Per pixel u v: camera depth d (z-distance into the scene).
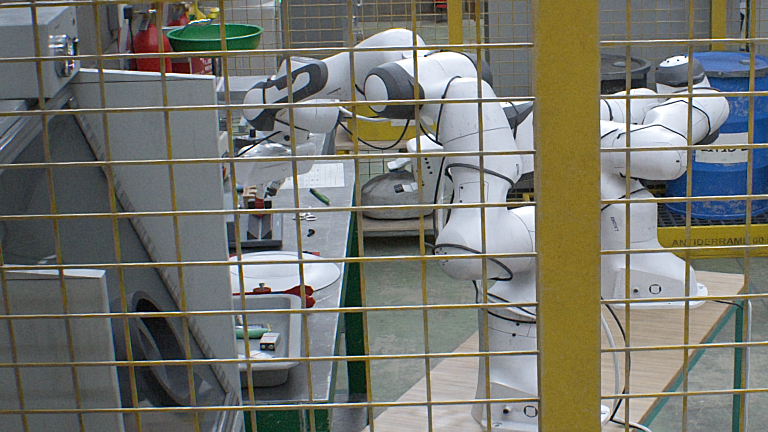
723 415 4.406
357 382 4.084
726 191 5.751
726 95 1.376
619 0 6.096
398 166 3.386
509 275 2.700
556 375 1.419
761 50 6.197
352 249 3.976
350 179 3.781
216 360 1.414
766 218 5.786
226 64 1.338
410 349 4.905
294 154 1.366
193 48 5.050
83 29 4.279
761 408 4.448
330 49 1.338
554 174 1.363
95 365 1.407
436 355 1.428
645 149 1.385
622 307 3.240
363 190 5.840
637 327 3.143
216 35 5.303
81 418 1.425
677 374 2.925
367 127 5.677
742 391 1.461
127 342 1.406
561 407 1.428
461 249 2.565
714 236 5.702
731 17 6.016
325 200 3.584
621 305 3.240
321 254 3.237
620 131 3.201
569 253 1.385
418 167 1.378
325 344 2.756
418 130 1.368
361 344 4.053
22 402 1.416
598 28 1.328
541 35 1.326
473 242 2.568
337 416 3.955
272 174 3.172
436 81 2.692
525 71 6.151
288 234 3.367
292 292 2.973
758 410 4.435
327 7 6.436
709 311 3.225
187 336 1.408
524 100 1.364
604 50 6.150
